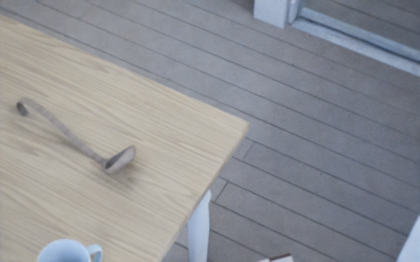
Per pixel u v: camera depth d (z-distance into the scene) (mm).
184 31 3123
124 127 1867
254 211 2647
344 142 2819
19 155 1816
